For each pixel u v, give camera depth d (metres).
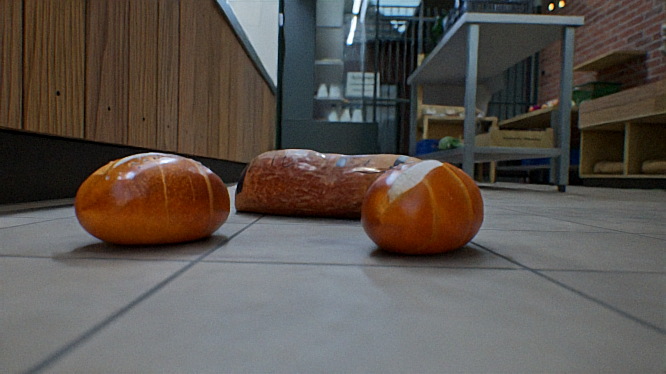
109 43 0.778
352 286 0.213
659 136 3.299
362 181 0.512
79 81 0.688
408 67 13.928
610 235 0.442
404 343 0.142
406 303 0.187
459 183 0.302
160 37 1.015
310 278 0.227
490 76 3.042
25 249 0.285
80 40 0.687
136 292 0.193
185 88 1.200
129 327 0.150
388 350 0.136
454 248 0.308
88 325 0.151
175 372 0.117
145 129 0.945
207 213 0.320
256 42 3.228
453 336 0.150
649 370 0.127
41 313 0.162
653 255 0.328
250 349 0.134
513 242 0.375
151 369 0.119
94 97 0.732
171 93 1.097
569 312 0.180
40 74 0.594
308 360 0.127
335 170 0.522
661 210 0.868
